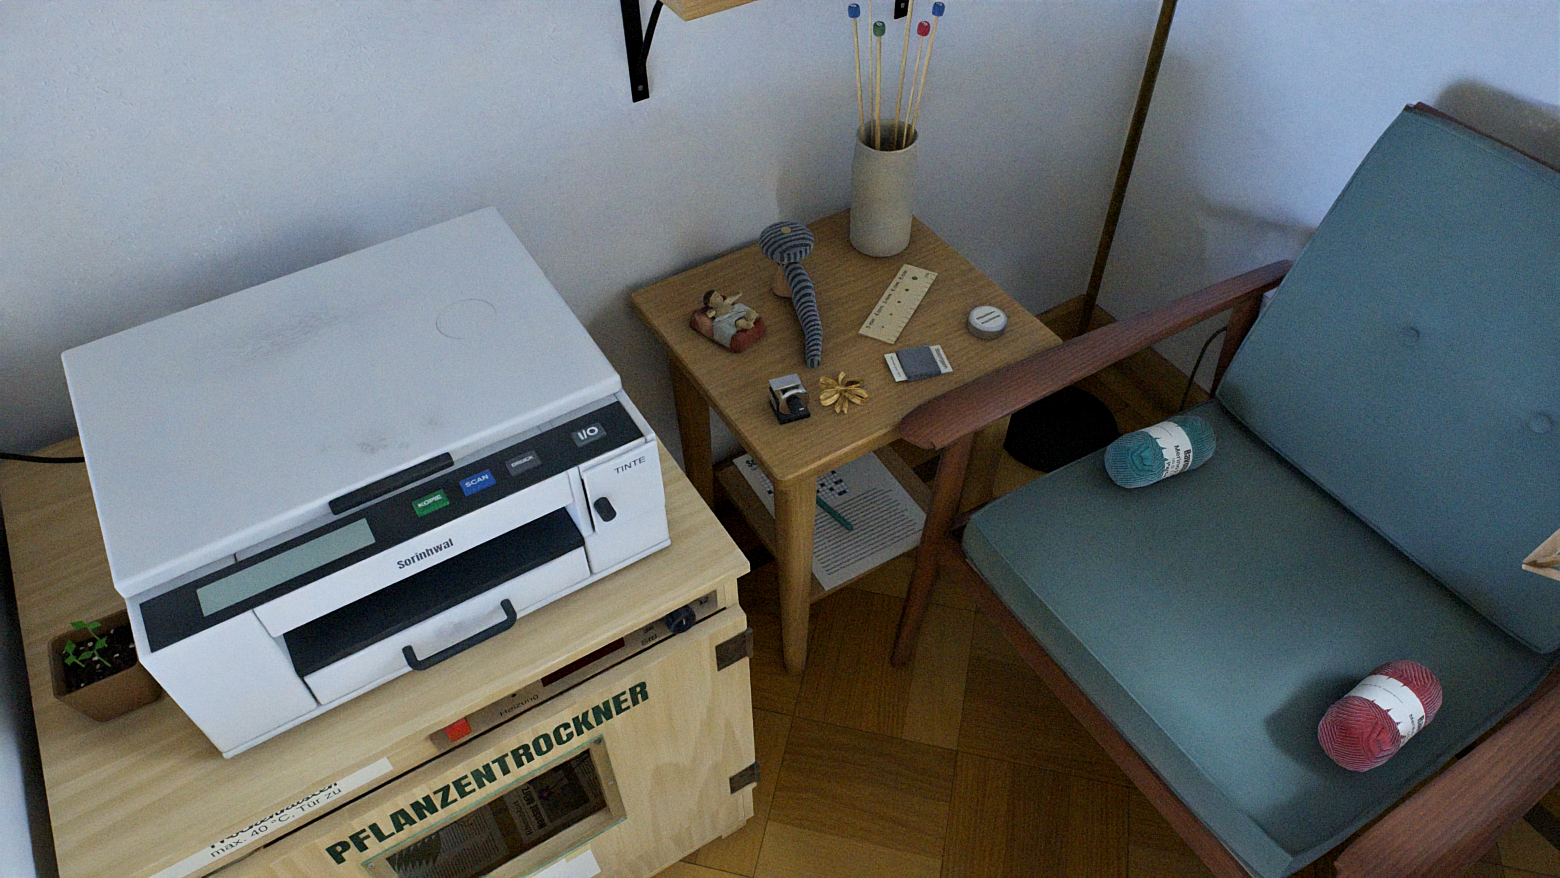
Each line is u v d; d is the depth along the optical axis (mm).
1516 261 1162
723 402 1313
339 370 930
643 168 1368
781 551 1433
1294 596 1275
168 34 983
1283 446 1415
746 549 1841
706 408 1585
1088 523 1331
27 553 1034
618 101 1285
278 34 1033
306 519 835
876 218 1448
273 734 892
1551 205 1135
